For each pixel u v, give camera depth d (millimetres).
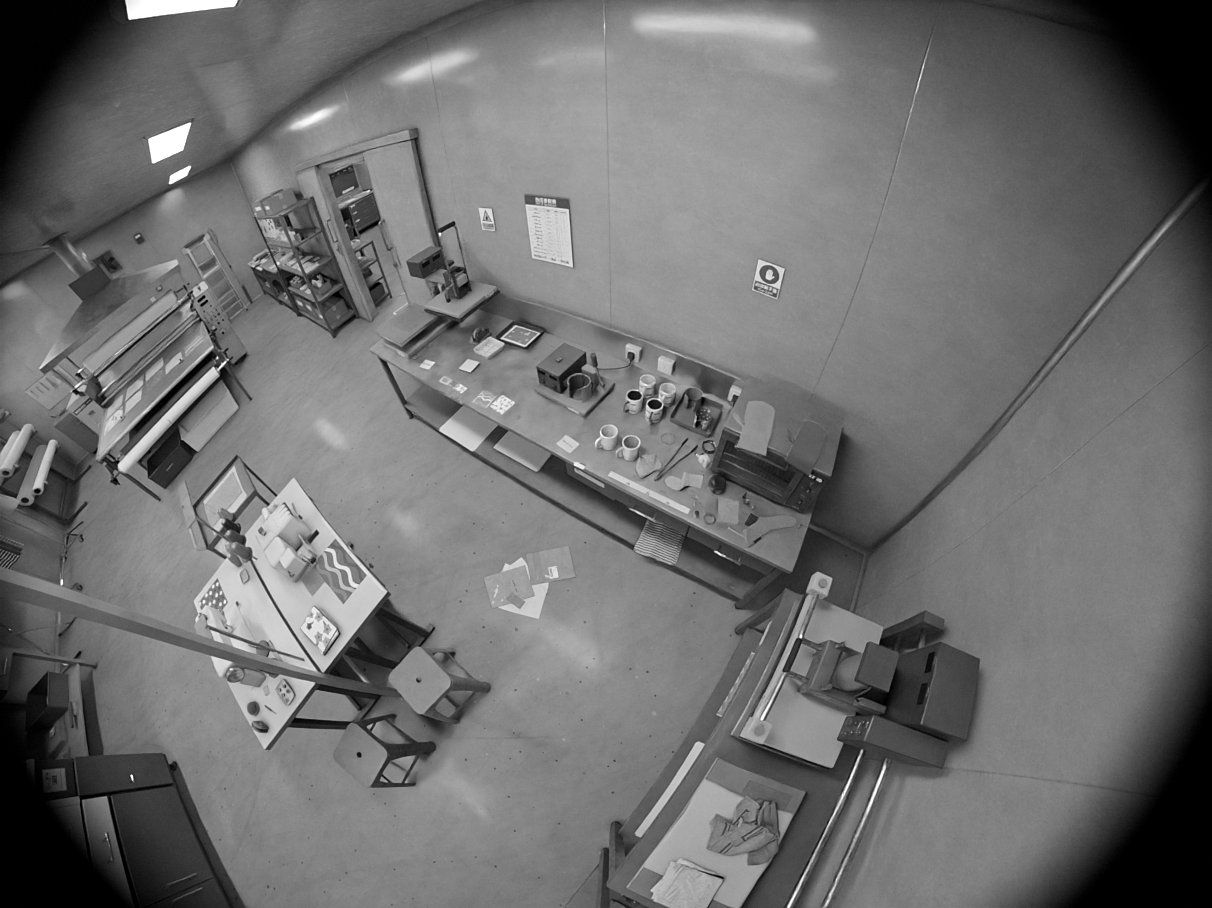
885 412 1565
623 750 1642
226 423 3258
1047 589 591
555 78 1234
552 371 2006
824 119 883
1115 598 372
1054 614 529
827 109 848
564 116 1384
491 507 2621
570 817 1381
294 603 1402
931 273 1021
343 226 3246
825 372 1654
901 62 587
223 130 1606
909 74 599
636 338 2110
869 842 634
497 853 1212
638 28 917
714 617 2115
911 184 856
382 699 1753
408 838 1205
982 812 402
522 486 2722
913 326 1212
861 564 2220
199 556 2199
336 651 1287
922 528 1619
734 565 2136
